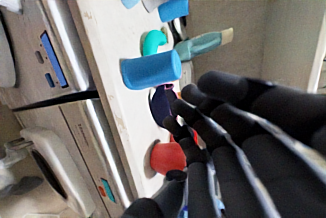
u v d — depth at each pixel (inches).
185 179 2.51
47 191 25.45
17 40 8.41
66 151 11.76
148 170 9.15
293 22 13.47
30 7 5.78
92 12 5.18
